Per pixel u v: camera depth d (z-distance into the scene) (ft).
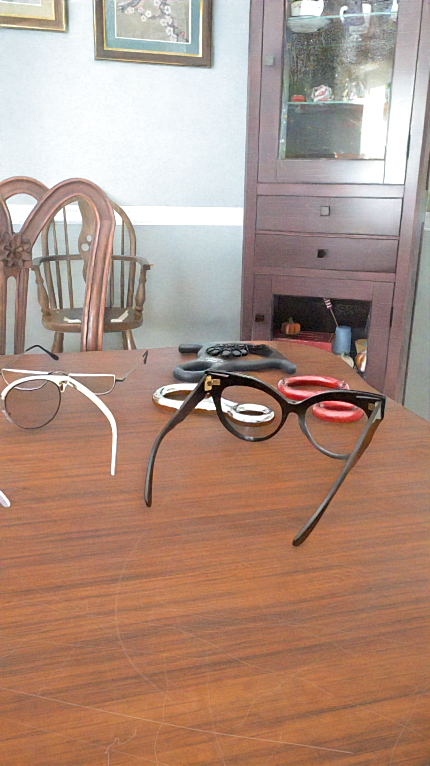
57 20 6.676
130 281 7.241
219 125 7.493
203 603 1.067
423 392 7.921
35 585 1.106
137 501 1.412
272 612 1.048
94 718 0.831
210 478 1.533
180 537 1.269
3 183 3.335
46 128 7.018
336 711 0.850
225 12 7.157
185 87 7.274
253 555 1.211
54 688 0.879
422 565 1.190
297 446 1.738
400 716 0.844
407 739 0.809
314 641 0.982
